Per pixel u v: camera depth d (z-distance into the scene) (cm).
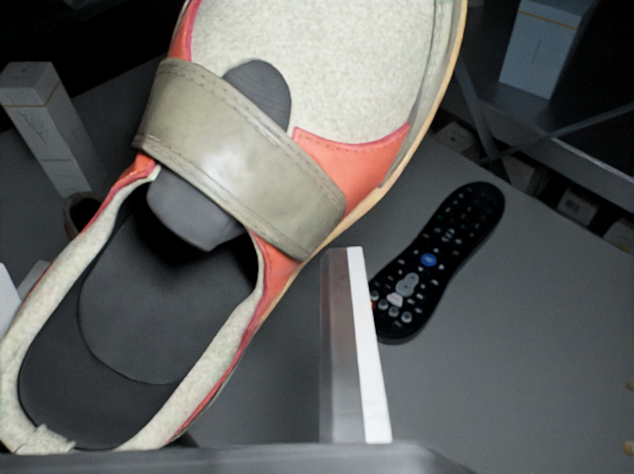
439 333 41.3
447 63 11.8
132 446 10.0
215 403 38.4
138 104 61.0
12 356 9.8
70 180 49.7
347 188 10.8
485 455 35.5
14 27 208.7
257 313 11.3
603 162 44.2
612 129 46.7
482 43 56.0
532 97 50.0
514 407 37.4
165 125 9.1
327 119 10.0
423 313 40.1
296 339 41.4
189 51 10.0
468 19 59.1
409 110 11.6
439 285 41.5
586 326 41.2
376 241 47.2
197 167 8.7
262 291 10.8
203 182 8.7
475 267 45.1
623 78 51.4
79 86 215.3
